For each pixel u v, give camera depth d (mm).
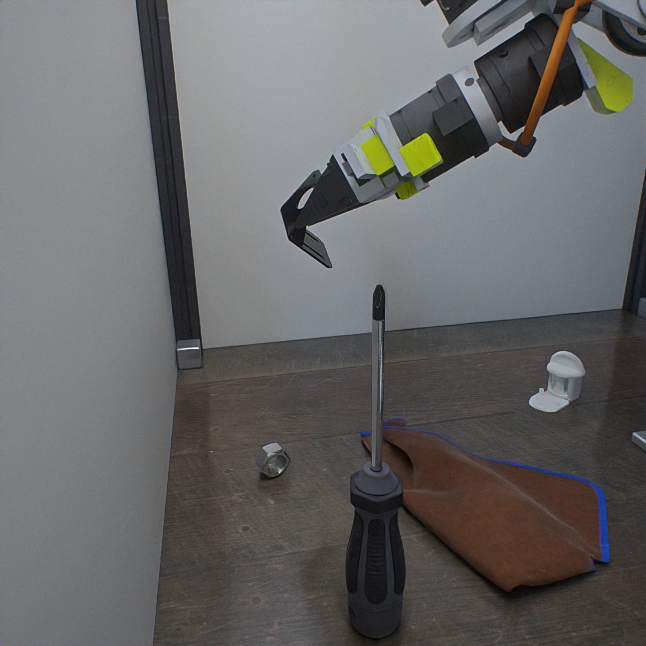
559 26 337
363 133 375
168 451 490
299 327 744
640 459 477
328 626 327
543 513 392
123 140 384
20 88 170
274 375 647
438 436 486
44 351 170
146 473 352
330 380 632
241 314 722
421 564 371
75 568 182
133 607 272
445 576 361
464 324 792
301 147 668
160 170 616
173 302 668
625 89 364
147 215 492
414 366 663
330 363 676
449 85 383
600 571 362
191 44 609
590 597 343
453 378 631
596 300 827
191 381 637
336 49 640
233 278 704
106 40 348
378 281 746
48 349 175
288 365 673
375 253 732
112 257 301
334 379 634
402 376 638
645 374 631
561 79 362
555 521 389
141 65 561
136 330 365
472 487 410
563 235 780
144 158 510
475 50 672
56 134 208
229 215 677
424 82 673
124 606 252
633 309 816
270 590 353
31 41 186
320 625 328
